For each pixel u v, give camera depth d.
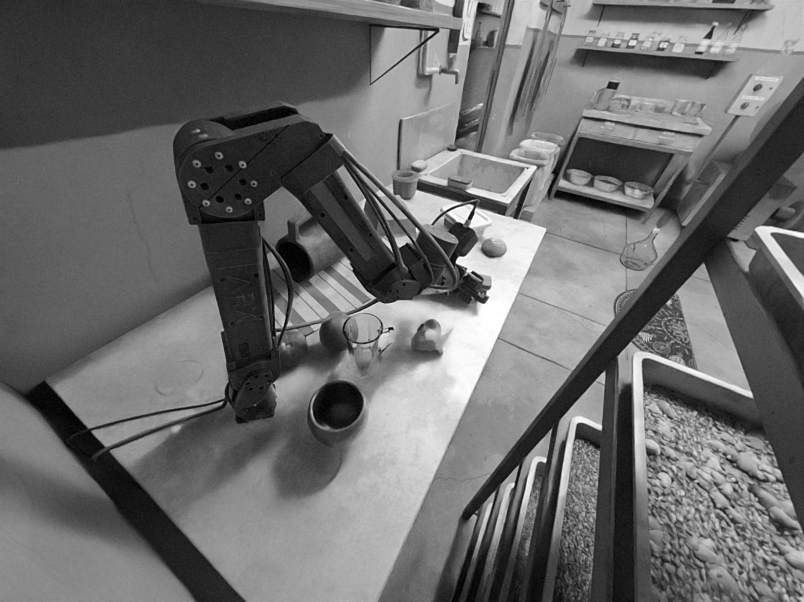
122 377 0.492
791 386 0.152
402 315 0.641
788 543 0.262
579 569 0.372
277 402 0.477
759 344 0.181
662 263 0.312
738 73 2.480
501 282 0.751
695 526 0.268
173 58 0.485
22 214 0.410
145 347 0.539
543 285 2.055
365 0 0.482
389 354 0.561
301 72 0.692
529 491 0.566
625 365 0.402
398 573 0.915
